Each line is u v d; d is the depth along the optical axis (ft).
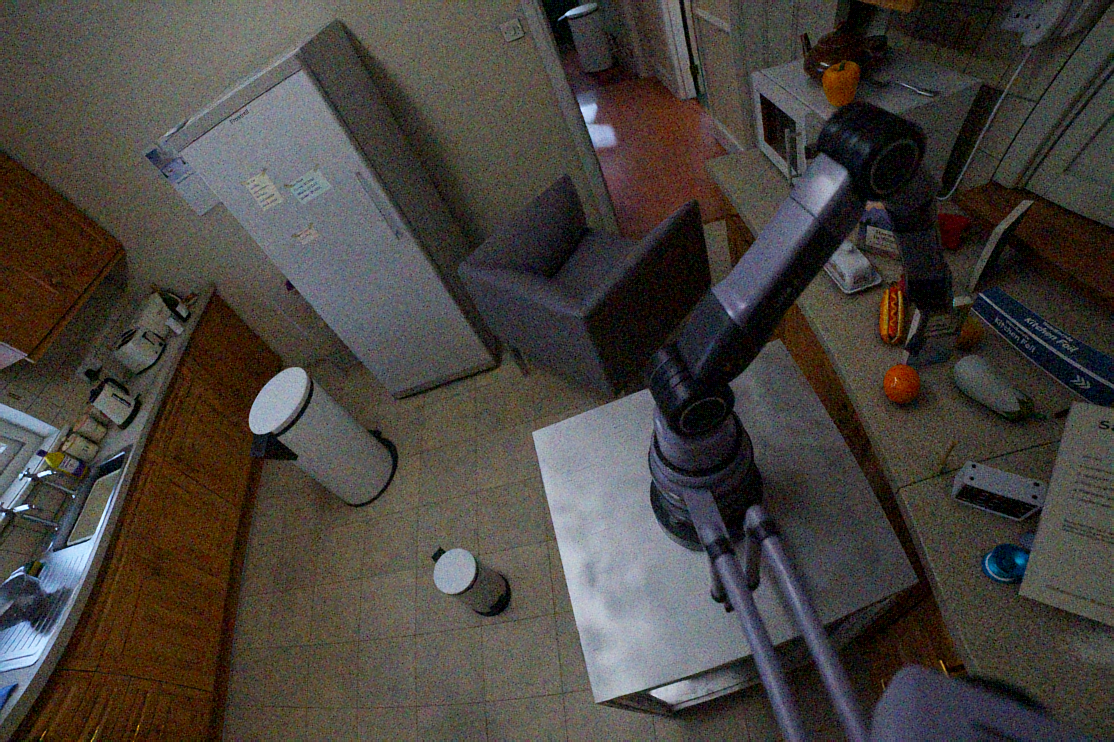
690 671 2.525
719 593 1.942
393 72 6.092
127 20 5.196
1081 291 2.561
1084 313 2.642
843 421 3.671
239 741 6.443
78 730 4.755
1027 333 2.563
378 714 6.045
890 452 2.709
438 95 6.494
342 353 9.981
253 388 9.510
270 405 6.508
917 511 2.470
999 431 2.477
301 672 6.770
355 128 5.213
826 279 3.545
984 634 2.025
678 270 5.856
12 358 5.813
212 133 4.619
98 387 6.467
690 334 1.944
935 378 2.810
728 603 2.064
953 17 3.181
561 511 3.326
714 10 7.177
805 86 3.540
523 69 6.282
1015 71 2.882
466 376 8.756
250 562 8.342
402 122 6.783
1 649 4.986
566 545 3.186
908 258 1.711
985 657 1.978
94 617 5.200
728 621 2.594
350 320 7.319
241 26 5.300
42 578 5.542
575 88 14.728
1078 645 1.891
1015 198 3.009
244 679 7.037
